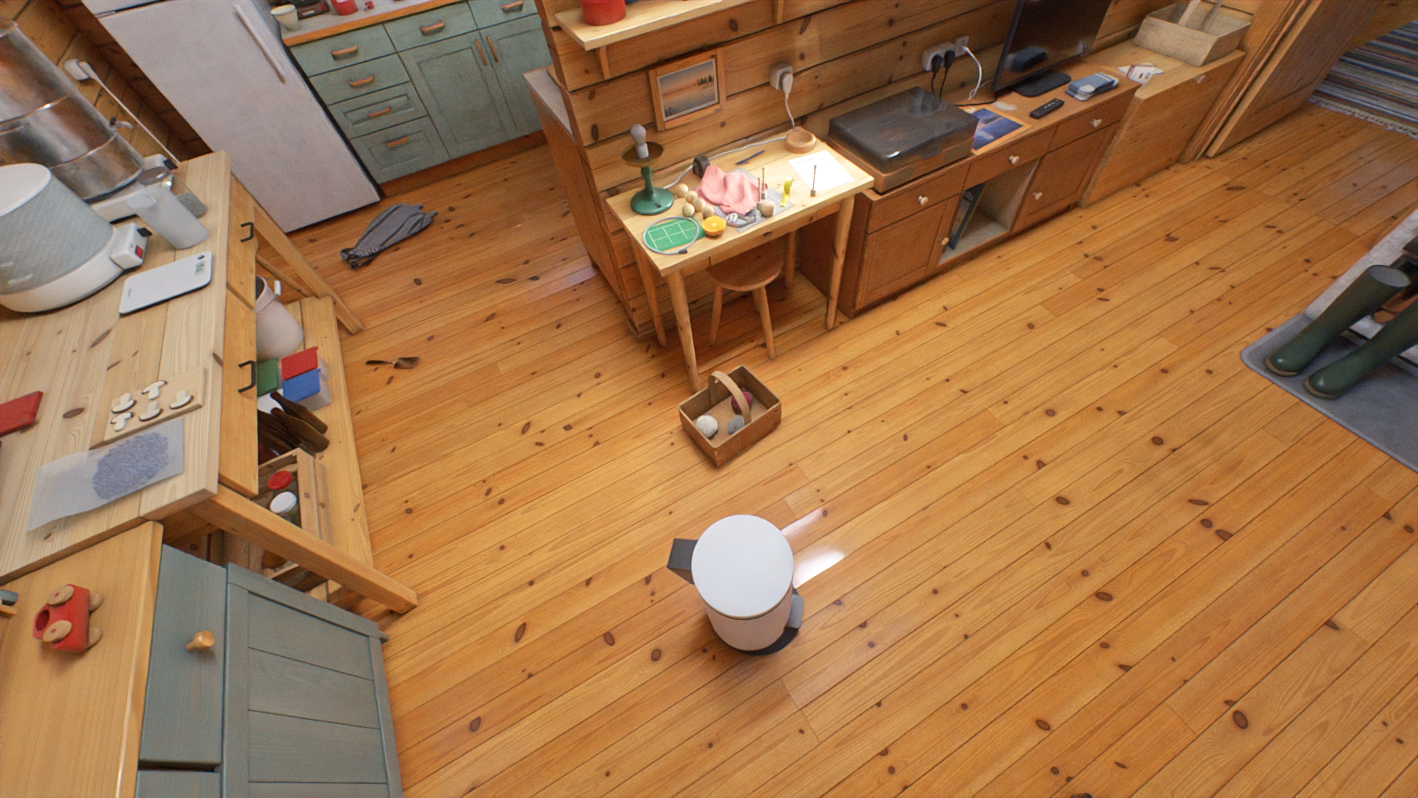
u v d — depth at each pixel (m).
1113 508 1.786
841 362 2.250
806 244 2.433
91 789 0.789
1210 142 2.966
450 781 1.480
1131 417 1.984
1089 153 2.397
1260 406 1.968
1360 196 2.604
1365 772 1.336
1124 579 1.650
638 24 1.315
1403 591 1.569
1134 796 1.344
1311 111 3.066
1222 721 1.420
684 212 1.700
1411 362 1.977
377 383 2.392
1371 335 2.059
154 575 1.006
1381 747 1.362
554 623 1.710
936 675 1.538
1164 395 2.028
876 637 1.610
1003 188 2.457
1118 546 1.711
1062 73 2.284
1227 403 1.986
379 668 1.554
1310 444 1.864
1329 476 1.791
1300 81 2.809
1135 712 1.448
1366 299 1.842
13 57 1.408
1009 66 2.112
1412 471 1.779
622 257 2.052
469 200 3.223
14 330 1.419
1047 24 2.057
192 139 3.074
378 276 2.852
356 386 2.392
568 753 1.497
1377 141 2.850
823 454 1.995
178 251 1.579
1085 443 1.936
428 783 1.481
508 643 1.685
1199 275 2.380
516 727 1.545
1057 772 1.385
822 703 1.519
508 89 3.173
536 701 1.581
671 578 1.765
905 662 1.564
